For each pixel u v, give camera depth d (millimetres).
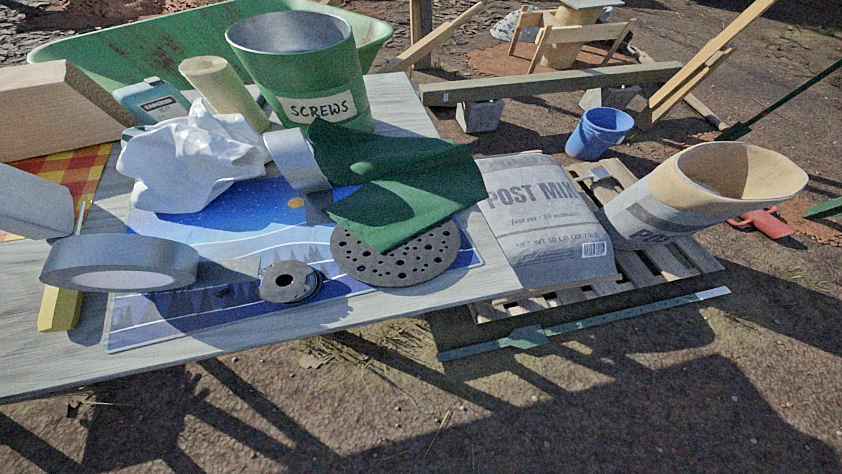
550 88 1407
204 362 899
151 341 249
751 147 749
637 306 1045
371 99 455
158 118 364
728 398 892
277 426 815
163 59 895
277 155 266
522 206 792
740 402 887
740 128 1402
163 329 255
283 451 786
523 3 2520
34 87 302
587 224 773
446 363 920
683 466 796
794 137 1616
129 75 843
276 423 819
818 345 990
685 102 1772
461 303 292
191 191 322
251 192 343
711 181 875
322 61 270
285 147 267
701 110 1677
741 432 844
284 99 303
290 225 319
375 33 946
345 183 350
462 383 890
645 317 1024
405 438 814
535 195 811
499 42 2122
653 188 750
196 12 908
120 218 319
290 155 269
